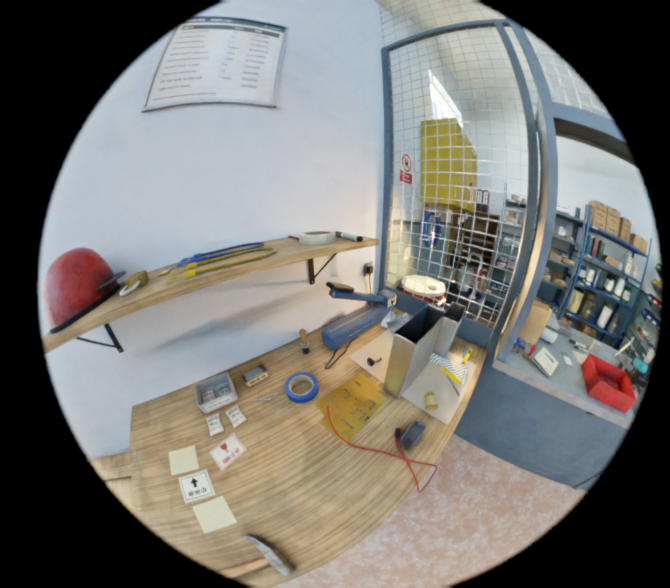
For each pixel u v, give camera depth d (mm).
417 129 868
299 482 254
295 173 524
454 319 703
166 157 231
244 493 193
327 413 448
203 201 363
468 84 1049
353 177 693
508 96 893
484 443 697
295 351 688
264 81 289
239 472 241
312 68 347
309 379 546
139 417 232
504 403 601
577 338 433
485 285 2213
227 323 526
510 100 947
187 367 437
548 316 429
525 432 482
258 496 197
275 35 175
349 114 548
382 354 679
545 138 182
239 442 319
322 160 569
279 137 431
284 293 658
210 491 162
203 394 406
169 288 204
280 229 566
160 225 293
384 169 791
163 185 259
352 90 495
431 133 841
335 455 331
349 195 714
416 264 1361
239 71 218
